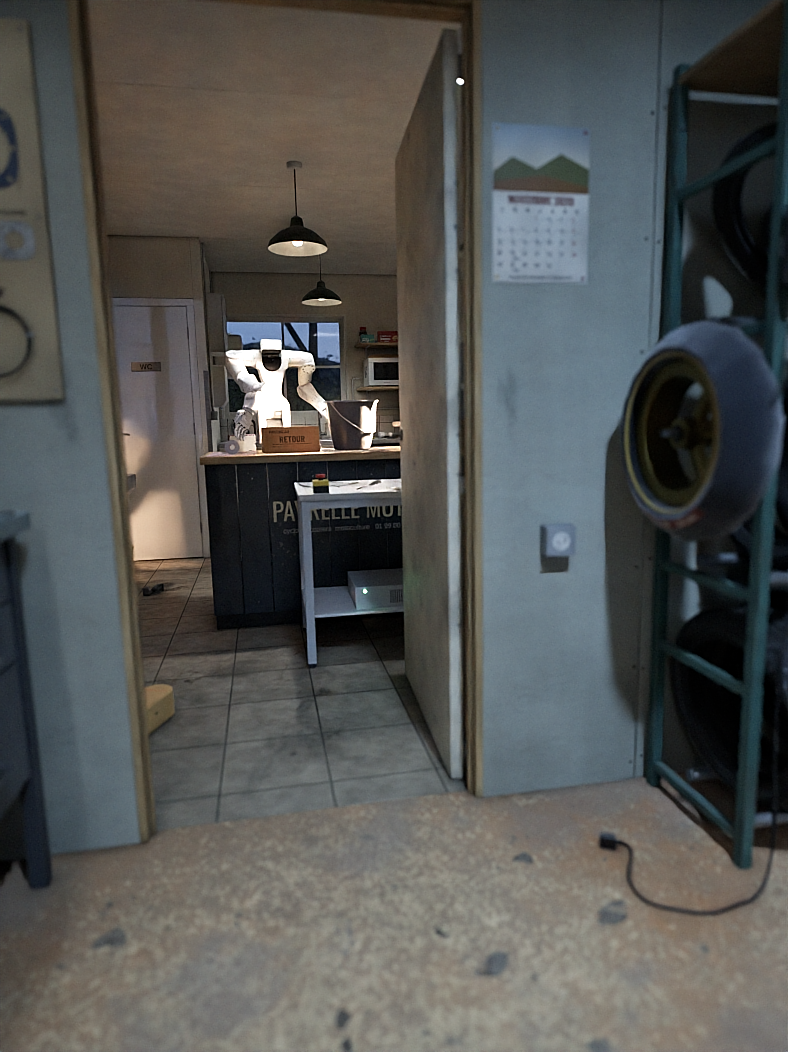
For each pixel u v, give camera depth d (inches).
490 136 66.11
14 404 61.50
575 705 77.29
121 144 134.99
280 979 52.35
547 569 74.11
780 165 54.45
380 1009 49.49
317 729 94.64
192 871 65.23
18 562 63.55
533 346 70.07
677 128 67.22
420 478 91.63
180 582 184.66
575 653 76.31
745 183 71.91
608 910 58.86
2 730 54.84
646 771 80.47
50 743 66.59
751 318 65.64
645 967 52.71
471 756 76.80
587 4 66.03
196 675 116.07
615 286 70.82
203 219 185.72
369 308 262.22
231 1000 50.55
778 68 63.83
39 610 64.55
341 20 94.86
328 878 63.79
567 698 76.96
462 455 144.91
